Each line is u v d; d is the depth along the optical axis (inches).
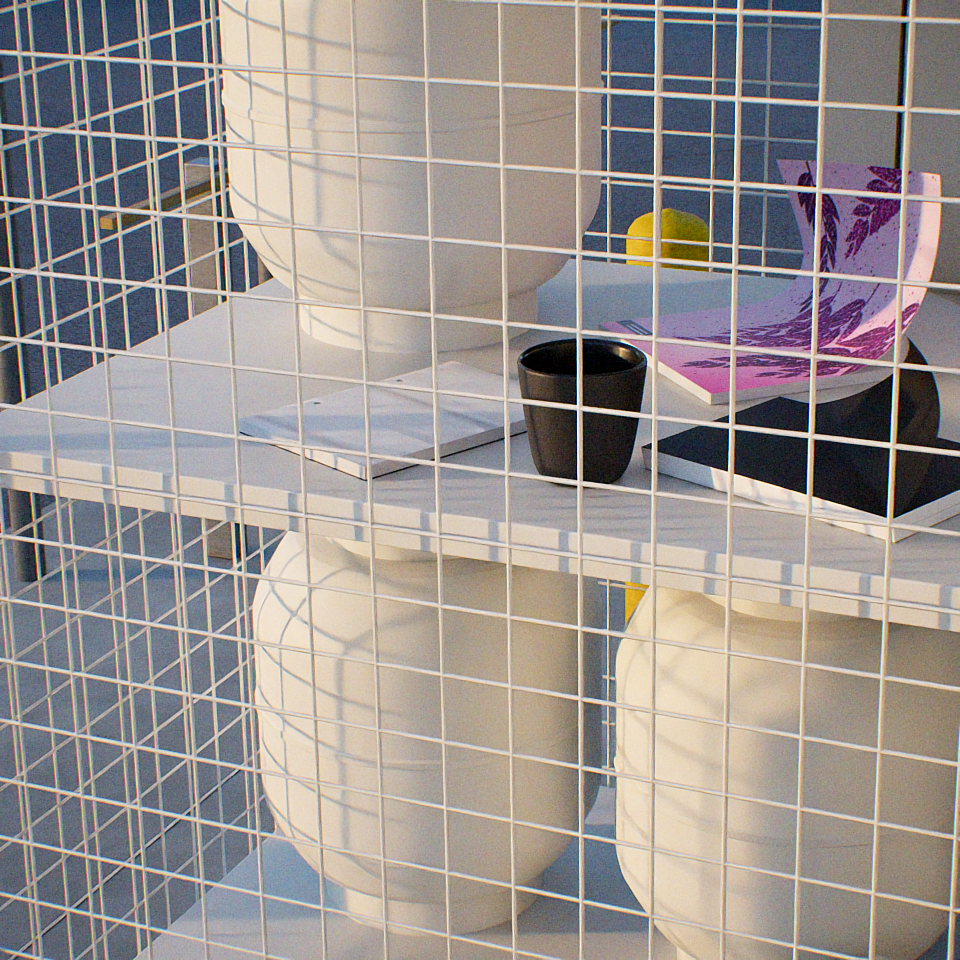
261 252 75.47
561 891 85.07
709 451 63.39
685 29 427.13
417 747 77.53
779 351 55.29
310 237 72.69
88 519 194.10
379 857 65.00
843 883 72.87
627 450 62.77
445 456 65.54
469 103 70.64
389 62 69.97
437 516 60.68
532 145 72.09
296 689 78.82
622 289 81.95
